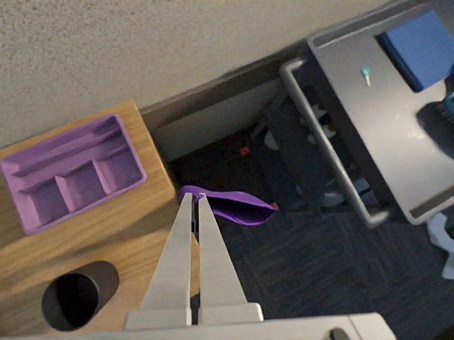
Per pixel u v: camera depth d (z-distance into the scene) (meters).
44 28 0.318
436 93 0.605
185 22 0.421
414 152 0.570
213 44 0.515
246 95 0.892
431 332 1.362
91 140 0.473
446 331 1.361
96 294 0.450
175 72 0.547
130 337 0.078
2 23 0.289
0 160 0.447
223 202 0.282
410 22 0.620
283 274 1.342
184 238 0.143
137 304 0.458
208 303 0.108
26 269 0.450
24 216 0.440
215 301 0.109
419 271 1.418
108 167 0.495
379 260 1.407
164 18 0.392
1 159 0.448
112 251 0.470
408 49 0.607
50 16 0.307
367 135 0.566
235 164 1.428
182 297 0.110
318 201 0.899
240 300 0.110
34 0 0.282
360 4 0.647
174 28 0.422
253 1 0.450
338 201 0.906
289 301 1.320
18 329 0.432
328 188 0.911
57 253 0.460
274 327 0.083
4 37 0.305
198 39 0.478
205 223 0.156
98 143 0.497
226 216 0.208
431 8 0.652
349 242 1.409
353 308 1.345
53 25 0.319
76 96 0.470
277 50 0.674
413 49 0.609
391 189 0.499
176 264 0.126
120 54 0.421
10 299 0.439
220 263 0.128
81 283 0.451
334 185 0.916
